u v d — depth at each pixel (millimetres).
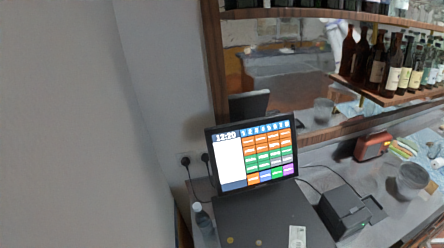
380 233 658
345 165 1041
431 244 1143
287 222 698
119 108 505
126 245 361
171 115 757
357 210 650
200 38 636
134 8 532
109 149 403
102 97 407
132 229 416
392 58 655
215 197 840
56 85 242
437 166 842
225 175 700
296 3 533
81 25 324
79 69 315
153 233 550
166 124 771
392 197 793
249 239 656
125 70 595
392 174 917
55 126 231
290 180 881
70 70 284
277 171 736
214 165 688
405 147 1028
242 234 676
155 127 766
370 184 893
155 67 649
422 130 1208
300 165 1078
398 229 647
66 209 217
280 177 744
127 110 568
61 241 186
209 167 940
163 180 861
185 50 645
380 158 1041
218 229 702
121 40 571
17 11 154
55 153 221
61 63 257
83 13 330
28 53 180
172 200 945
